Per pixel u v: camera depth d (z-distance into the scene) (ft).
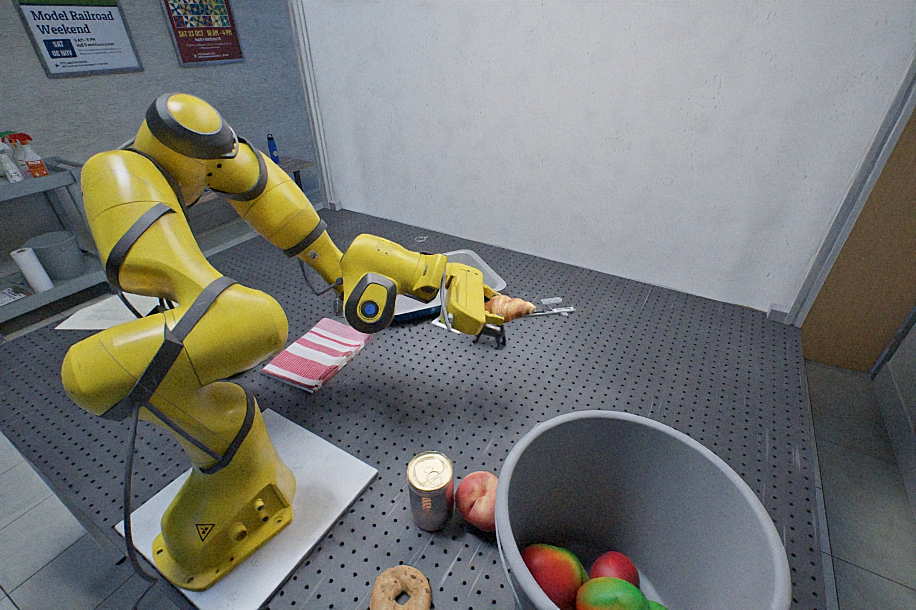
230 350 1.844
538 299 4.330
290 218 2.453
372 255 2.571
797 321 3.898
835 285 7.282
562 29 3.899
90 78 10.011
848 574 4.990
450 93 4.730
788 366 3.483
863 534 5.376
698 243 4.163
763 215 3.777
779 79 3.308
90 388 1.621
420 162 5.377
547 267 4.886
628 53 3.729
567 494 2.139
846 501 5.743
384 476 2.659
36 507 5.716
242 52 12.799
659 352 3.636
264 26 13.240
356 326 2.584
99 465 2.733
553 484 2.069
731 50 3.383
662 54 3.605
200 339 1.784
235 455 2.092
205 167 2.210
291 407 3.136
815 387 7.515
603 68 3.879
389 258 2.591
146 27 10.676
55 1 9.156
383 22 4.747
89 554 5.210
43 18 9.069
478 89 4.544
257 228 2.473
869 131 3.192
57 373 3.448
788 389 3.268
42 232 9.998
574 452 2.013
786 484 2.603
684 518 1.901
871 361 7.634
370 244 2.586
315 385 3.239
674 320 4.020
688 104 3.688
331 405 3.150
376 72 5.097
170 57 11.293
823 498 5.784
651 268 4.522
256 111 13.745
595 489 2.134
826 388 7.493
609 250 4.638
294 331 3.901
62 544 5.311
